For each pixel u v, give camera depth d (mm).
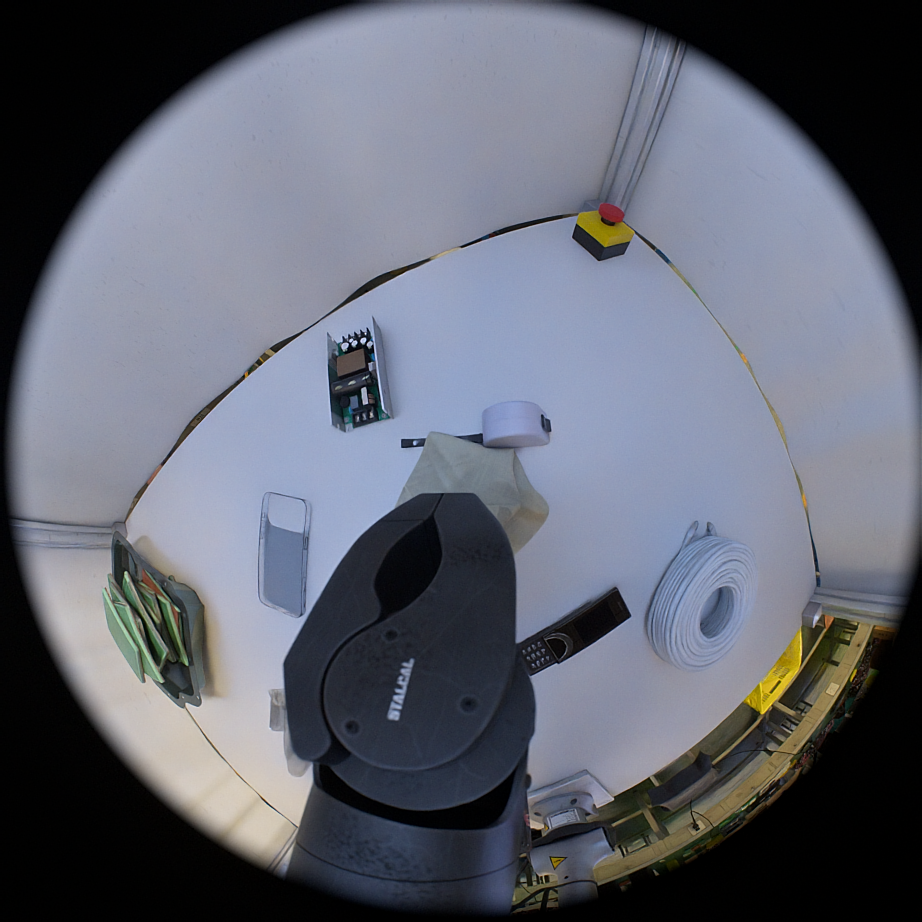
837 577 169
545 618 264
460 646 60
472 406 309
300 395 324
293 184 157
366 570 85
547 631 249
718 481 278
